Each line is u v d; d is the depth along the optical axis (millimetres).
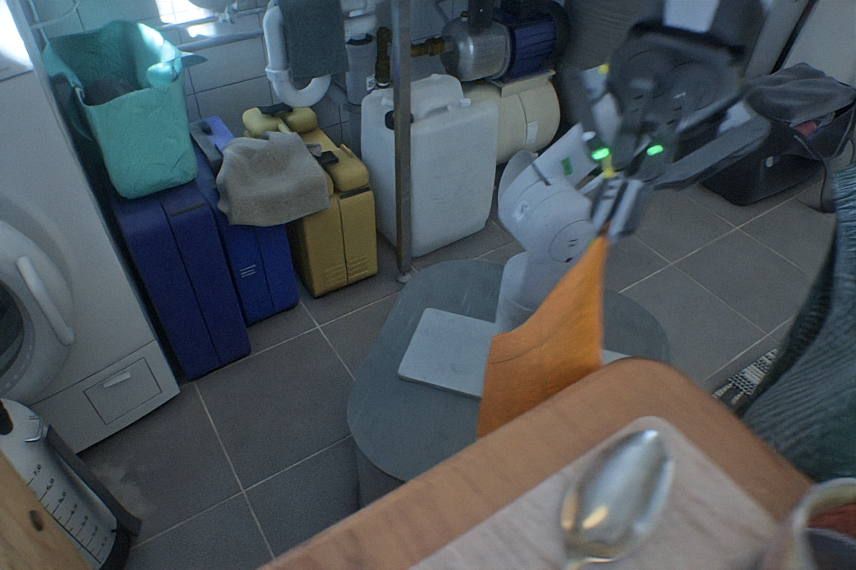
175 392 1182
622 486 307
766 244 1603
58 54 1094
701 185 1811
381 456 788
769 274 1512
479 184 1474
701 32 321
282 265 1282
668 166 339
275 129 1387
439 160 1347
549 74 1661
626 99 349
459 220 1517
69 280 883
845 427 356
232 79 1474
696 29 316
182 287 1064
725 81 329
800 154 1634
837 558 272
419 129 1280
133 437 1136
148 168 940
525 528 297
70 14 1134
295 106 1331
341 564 283
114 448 1117
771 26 2066
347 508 1041
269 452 1120
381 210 1512
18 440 714
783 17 2015
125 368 1057
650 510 293
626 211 340
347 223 1307
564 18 1581
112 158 902
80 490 832
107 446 1120
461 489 313
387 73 1617
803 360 467
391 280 1475
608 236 346
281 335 1337
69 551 281
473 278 1047
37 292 722
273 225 1166
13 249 722
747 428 344
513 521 299
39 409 976
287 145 1227
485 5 1314
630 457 312
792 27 2005
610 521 298
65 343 789
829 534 277
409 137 1193
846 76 2029
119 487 1059
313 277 1355
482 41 1462
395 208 1434
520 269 737
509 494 311
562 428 341
